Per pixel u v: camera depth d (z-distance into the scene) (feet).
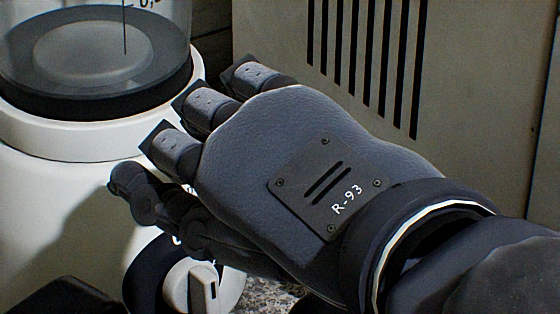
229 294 2.434
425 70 2.387
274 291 2.574
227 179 1.594
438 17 2.299
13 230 2.226
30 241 2.215
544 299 1.175
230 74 1.799
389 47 2.466
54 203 2.175
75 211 2.175
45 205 2.182
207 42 3.260
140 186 1.740
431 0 2.301
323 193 1.520
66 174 2.156
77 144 2.135
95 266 2.215
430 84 2.387
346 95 2.661
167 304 2.270
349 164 1.533
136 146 2.163
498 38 2.172
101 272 2.222
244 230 1.581
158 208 1.717
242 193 1.576
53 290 1.935
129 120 2.136
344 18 2.571
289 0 2.738
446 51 2.311
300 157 1.561
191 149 1.659
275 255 1.552
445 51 2.314
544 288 1.183
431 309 1.331
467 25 2.234
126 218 2.189
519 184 2.253
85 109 2.122
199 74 2.270
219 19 3.245
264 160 1.582
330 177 1.530
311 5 2.663
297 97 1.628
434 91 2.384
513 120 2.209
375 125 2.601
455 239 1.382
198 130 1.829
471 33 2.232
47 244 2.206
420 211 1.391
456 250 1.371
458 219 1.380
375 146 1.555
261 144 1.595
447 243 1.380
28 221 2.205
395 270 1.374
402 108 2.495
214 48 3.284
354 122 1.605
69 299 1.917
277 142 1.589
